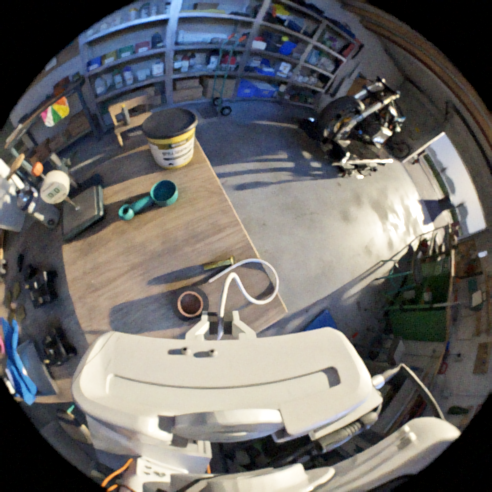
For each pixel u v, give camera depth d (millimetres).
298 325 1206
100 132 1086
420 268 1182
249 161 1464
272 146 1615
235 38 764
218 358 88
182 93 1275
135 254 263
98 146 1055
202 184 333
